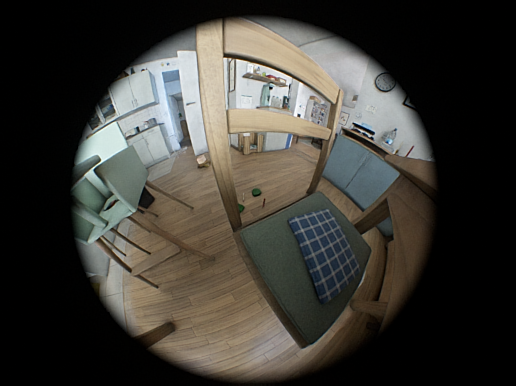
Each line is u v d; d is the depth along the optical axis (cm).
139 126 96.9
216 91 6.6
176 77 103.1
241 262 56.4
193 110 104.6
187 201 87.8
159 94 80.4
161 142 135.1
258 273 18.7
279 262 18.9
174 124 228.8
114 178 10.3
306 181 121.6
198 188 101.5
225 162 13.7
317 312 10.0
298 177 126.3
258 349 16.5
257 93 110.7
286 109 125.5
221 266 53.2
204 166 135.9
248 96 110.0
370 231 67.8
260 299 40.3
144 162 131.7
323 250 18.8
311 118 359.4
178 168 135.0
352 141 70.7
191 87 73.1
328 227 23.2
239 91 97.7
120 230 48.1
